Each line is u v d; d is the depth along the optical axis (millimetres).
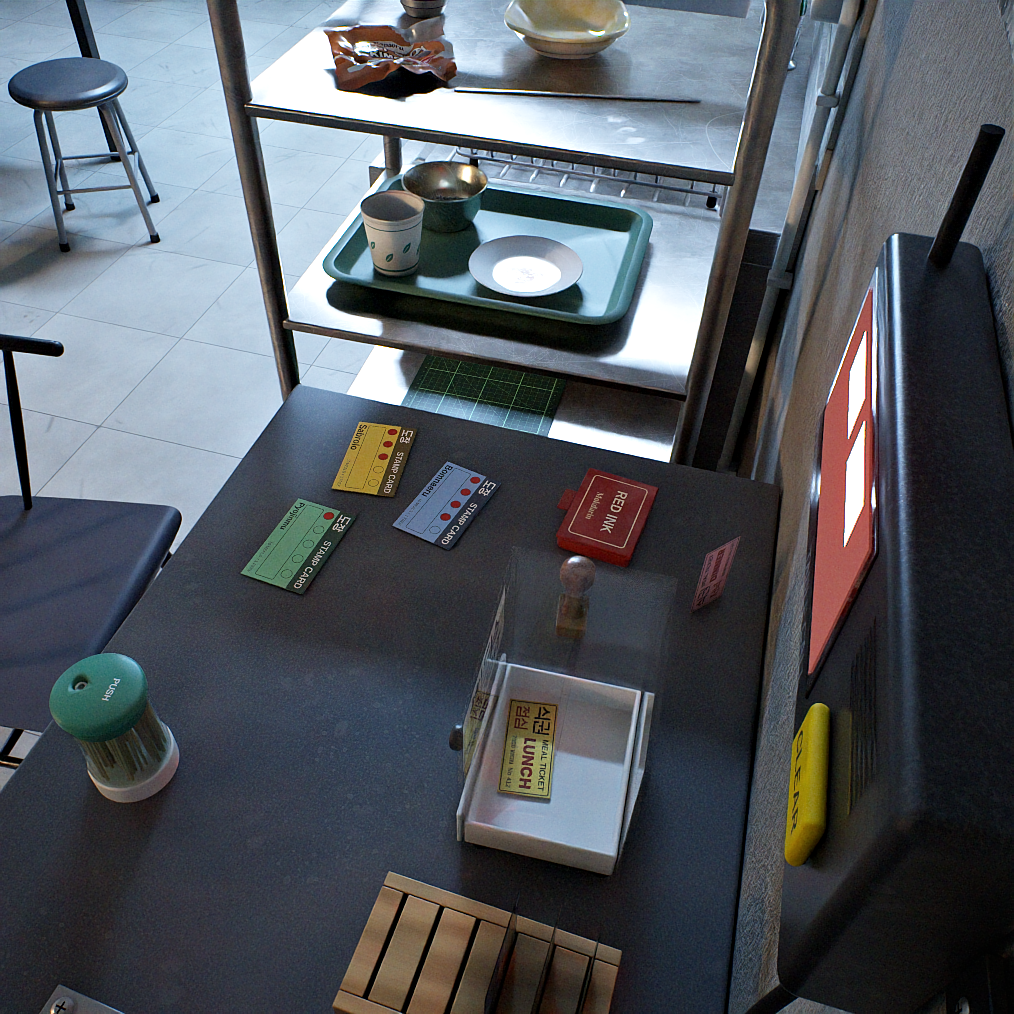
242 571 756
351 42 928
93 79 2638
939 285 334
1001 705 208
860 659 248
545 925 538
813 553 363
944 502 254
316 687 683
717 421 1535
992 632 223
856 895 213
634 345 1019
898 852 194
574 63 952
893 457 271
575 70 939
